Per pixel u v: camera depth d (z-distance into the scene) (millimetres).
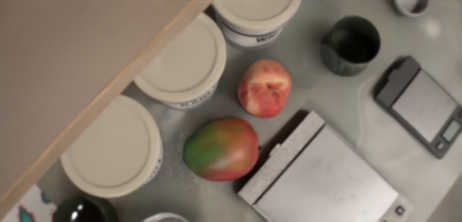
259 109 617
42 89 173
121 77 178
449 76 706
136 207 650
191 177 662
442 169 675
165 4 181
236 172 600
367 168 642
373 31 636
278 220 624
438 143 661
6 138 168
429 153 679
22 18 178
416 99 673
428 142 664
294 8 569
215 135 594
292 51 704
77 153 527
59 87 173
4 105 171
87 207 639
